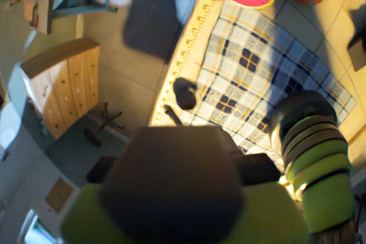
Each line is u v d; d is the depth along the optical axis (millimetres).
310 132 157
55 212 859
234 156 65
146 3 826
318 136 140
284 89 224
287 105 215
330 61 147
